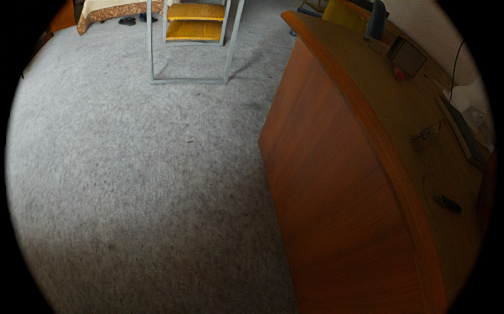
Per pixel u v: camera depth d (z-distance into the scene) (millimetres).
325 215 472
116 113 1053
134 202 830
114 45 1432
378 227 315
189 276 729
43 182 726
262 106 1310
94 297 566
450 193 232
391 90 345
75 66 1212
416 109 340
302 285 569
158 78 1233
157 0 1656
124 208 804
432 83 539
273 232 901
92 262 641
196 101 1218
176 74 1325
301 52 520
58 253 598
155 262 724
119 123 1022
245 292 740
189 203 890
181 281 711
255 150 1114
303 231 571
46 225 634
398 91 356
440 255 169
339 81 330
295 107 585
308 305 528
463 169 289
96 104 1056
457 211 212
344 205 407
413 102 354
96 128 971
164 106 1149
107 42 1450
